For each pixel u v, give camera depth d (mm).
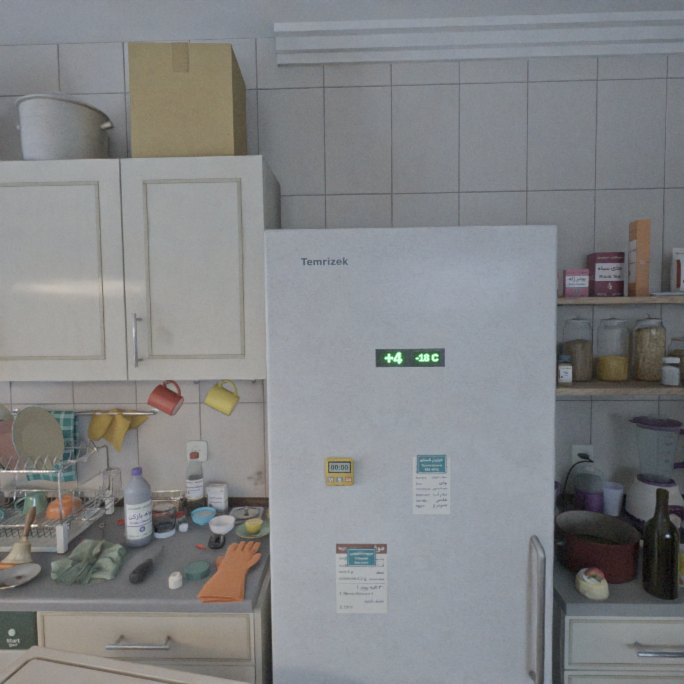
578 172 1686
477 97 1682
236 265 1411
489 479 1076
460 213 1707
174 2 1500
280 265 1063
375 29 1608
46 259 1428
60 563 1338
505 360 1059
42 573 1329
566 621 1177
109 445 1796
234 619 1213
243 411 1773
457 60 1669
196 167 1398
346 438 1081
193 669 1224
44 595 1224
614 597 1186
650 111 1667
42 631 1229
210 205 1403
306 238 1058
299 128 1708
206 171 1398
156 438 1789
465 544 1086
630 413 1729
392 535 1090
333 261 1058
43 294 1434
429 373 1066
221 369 1430
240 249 1406
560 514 1423
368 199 1714
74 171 1410
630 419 1730
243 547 1436
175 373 1435
